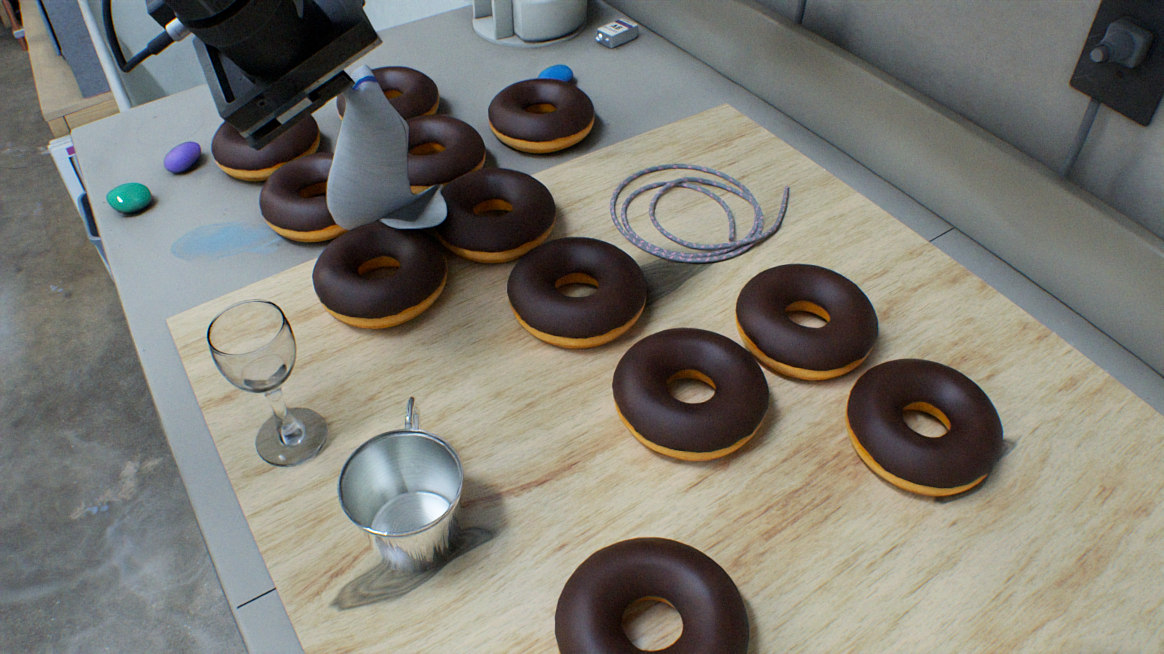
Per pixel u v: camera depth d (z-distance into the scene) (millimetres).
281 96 458
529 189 673
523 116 755
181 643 1357
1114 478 511
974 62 659
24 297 1983
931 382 528
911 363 535
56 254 2101
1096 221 576
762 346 564
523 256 624
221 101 454
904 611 453
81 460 1629
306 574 473
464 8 1011
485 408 562
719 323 617
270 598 463
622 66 900
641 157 771
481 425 551
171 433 548
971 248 680
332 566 477
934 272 656
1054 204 602
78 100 1778
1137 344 583
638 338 607
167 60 1379
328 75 463
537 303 582
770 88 828
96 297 1979
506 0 910
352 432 547
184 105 858
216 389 574
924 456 485
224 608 1407
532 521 499
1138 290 566
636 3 962
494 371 585
